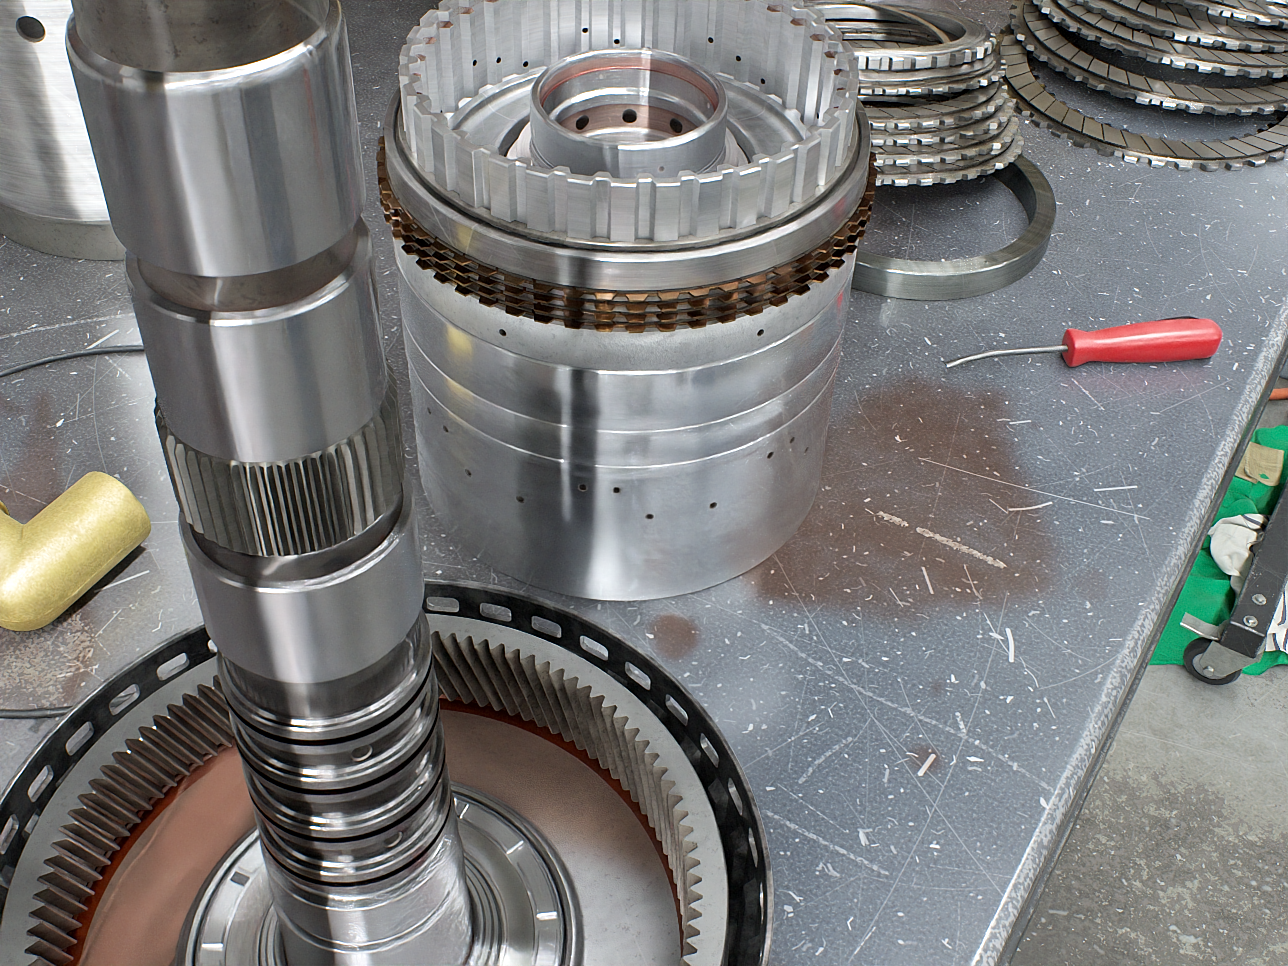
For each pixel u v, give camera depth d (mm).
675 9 580
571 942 443
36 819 450
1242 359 702
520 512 560
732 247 476
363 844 362
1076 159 824
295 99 231
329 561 298
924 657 568
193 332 255
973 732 543
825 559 602
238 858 462
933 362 694
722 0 569
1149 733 1621
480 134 555
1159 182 810
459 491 578
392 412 294
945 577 597
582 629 491
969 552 608
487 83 579
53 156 683
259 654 312
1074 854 1510
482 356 515
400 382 673
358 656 317
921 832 512
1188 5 893
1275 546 1651
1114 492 635
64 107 665
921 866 503
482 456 552
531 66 588
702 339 497
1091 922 1456
